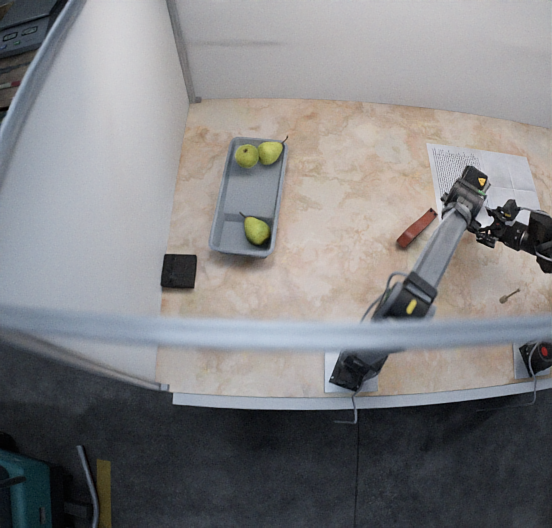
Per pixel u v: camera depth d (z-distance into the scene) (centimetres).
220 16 104.1
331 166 127.4
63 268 56.7
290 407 102.0
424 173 126.8
